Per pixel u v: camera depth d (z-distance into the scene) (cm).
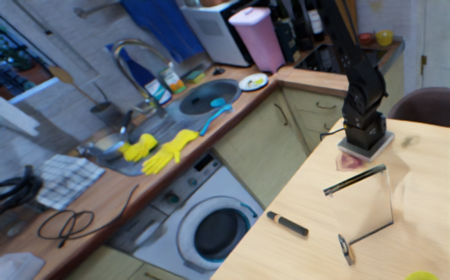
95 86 110.8
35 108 99.2
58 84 102.7
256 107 126.6
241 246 57.7
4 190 92.5
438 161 66.7
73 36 101.3
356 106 58.4
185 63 139.1
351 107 59.4
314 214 60.8
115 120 112.2
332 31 49.5
